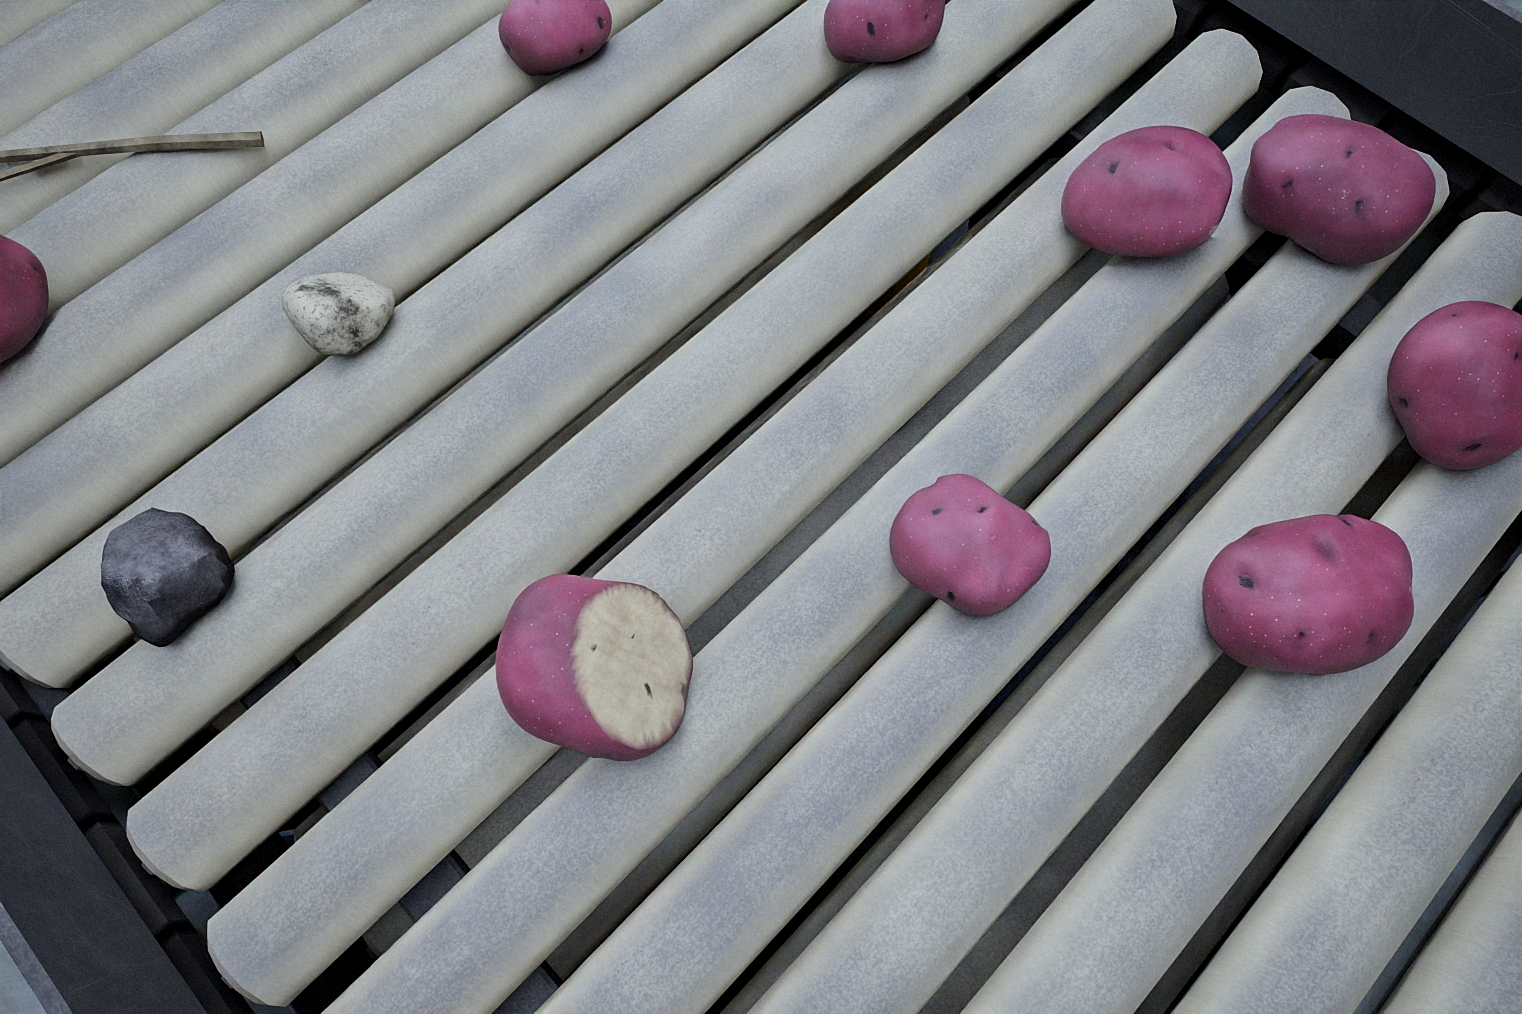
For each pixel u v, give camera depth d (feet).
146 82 1.854
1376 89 1.805
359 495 1.530
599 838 1.345
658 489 1.619
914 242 1.750
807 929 1.817
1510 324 1.393
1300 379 2.280
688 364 1.621
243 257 1.739
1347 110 1.828
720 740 1.404
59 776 1.425
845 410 1.588
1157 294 1.676
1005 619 1.457
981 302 1.671
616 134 1.910
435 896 1.468
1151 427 1.578
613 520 1.580
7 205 1.787
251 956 1.289
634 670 1.318
